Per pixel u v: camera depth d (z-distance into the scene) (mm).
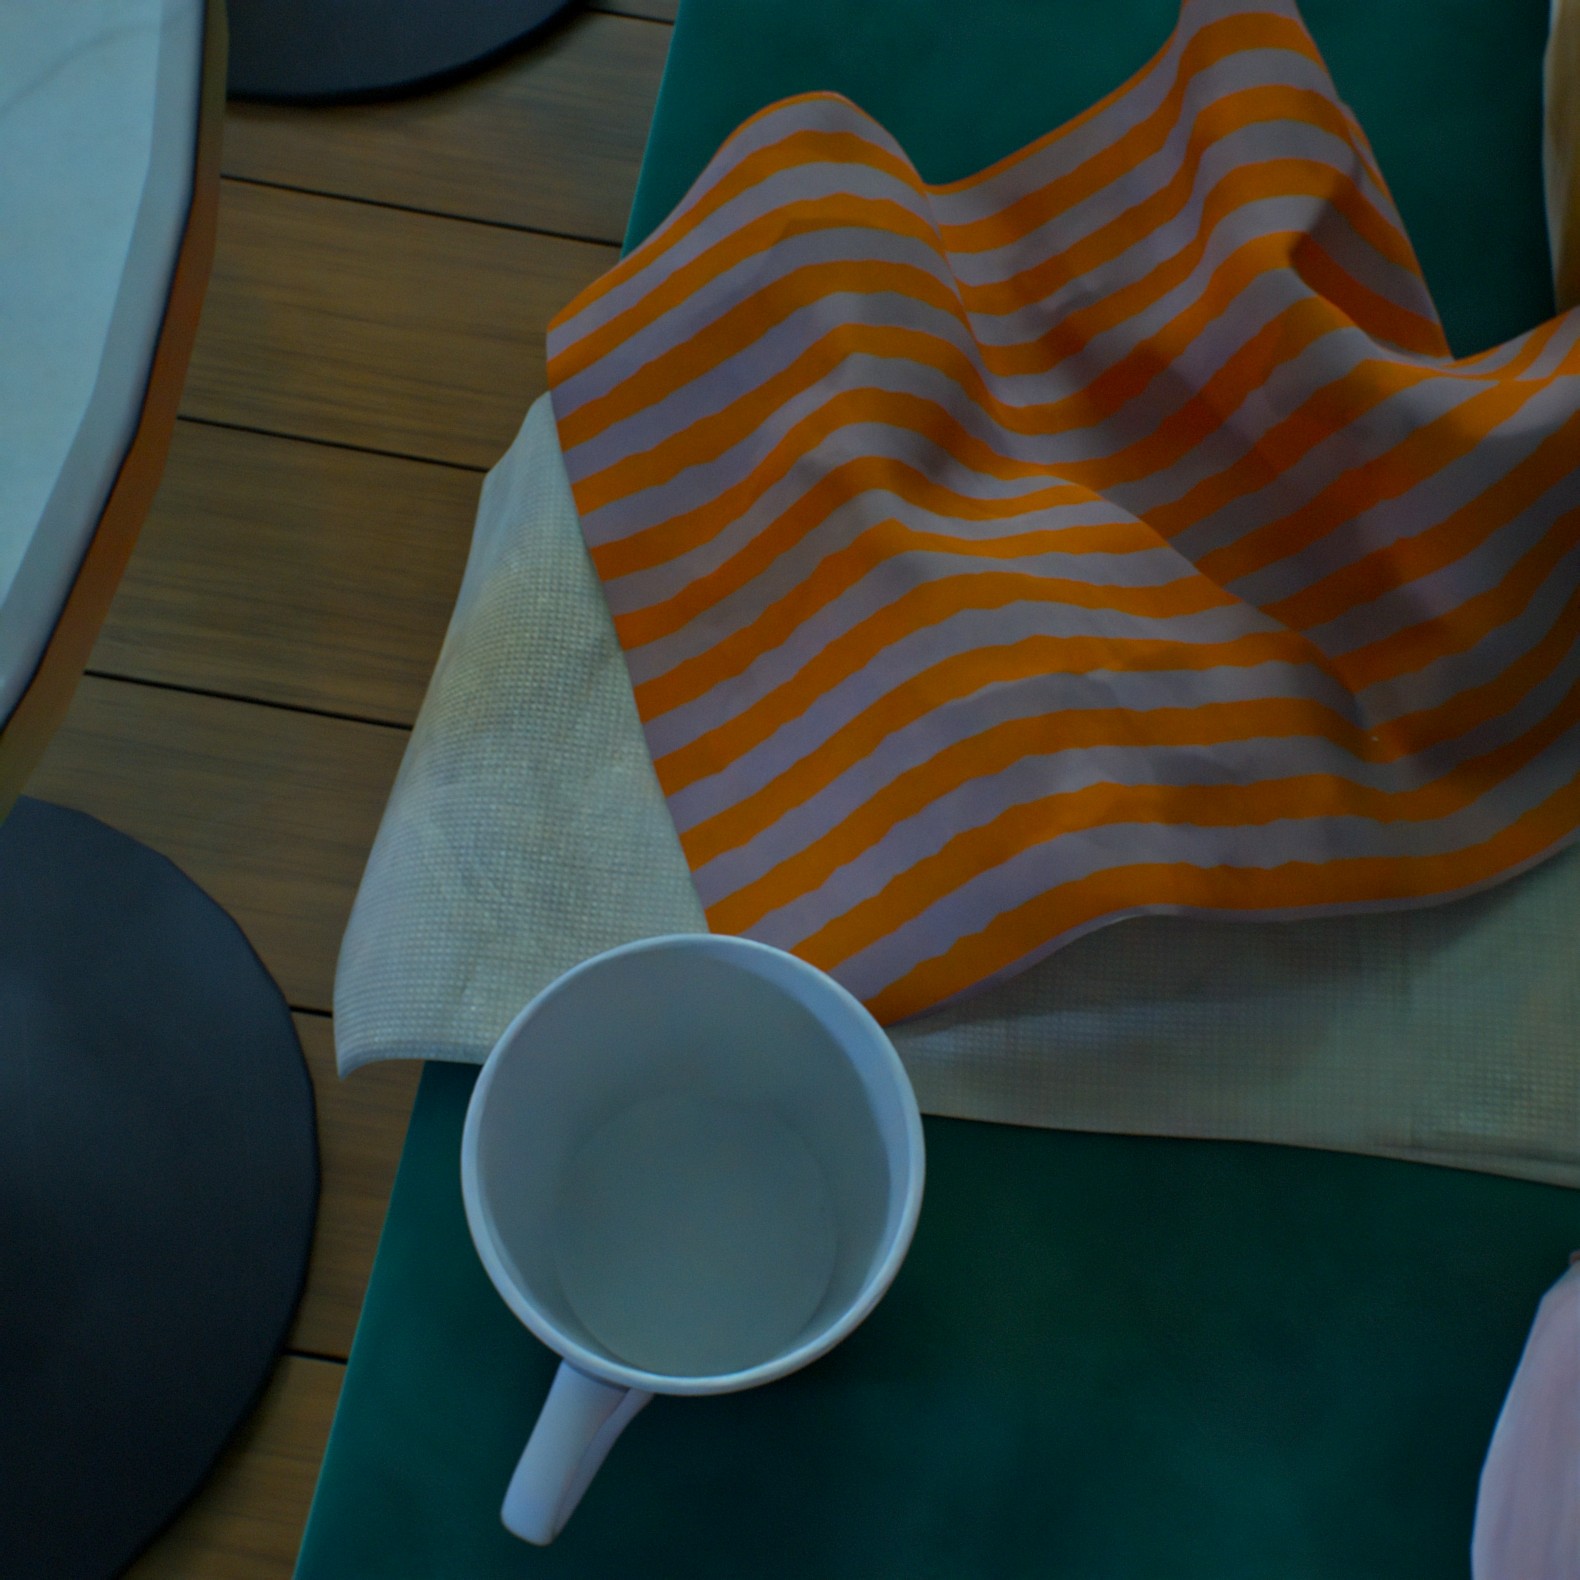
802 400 585
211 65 343
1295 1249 544
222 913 1048
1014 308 647
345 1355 984
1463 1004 567
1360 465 568
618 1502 519
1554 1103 557
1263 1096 556
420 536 1143
